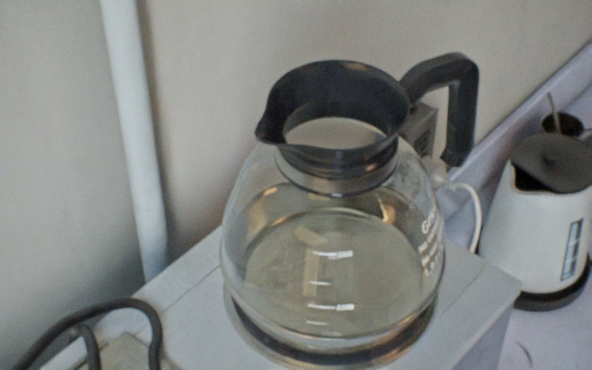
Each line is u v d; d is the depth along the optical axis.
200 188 1.003
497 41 1.422
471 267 0.776
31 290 0.871
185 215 1.005
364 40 1.120
